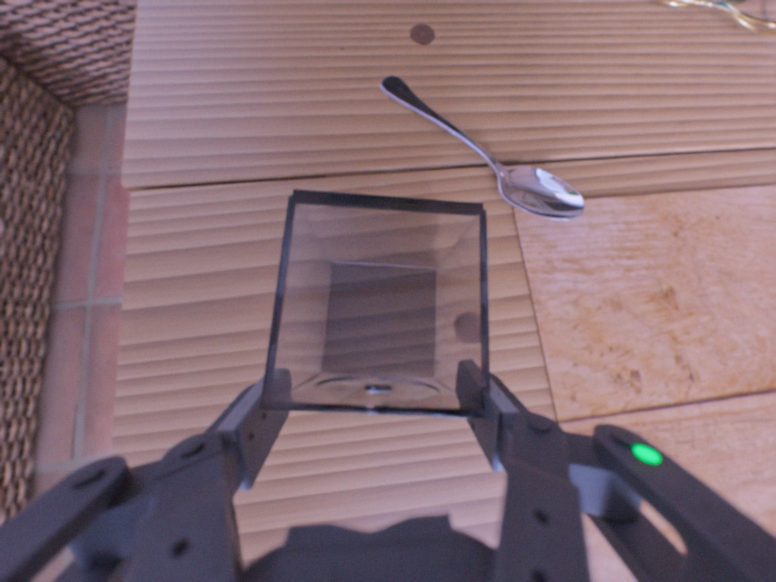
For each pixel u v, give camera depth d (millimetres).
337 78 192
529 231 173
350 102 189
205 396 147
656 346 163
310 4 204
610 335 163
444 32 206
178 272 159
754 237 182
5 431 539
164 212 166
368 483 143
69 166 736
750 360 165
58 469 600
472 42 205
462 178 181
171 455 59
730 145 200
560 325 163
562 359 159
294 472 143
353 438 147
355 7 206
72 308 666
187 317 155
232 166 175
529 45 207
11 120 597
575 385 156
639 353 162
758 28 225
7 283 566
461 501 144
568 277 169
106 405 629
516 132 191
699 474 150
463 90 196
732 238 180
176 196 168
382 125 187
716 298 171
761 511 148
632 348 162
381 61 197
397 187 177
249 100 185
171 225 165
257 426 79
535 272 168
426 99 193
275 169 176
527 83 200
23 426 568
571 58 207
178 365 150
